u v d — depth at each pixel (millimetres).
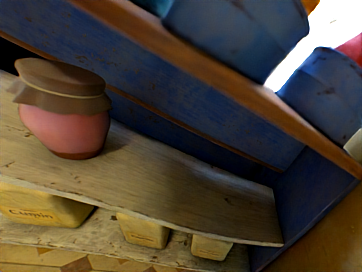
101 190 76
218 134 323
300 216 362
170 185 208
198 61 73
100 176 80
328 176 348
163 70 153
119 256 125
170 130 394
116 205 90
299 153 483
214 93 256
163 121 355
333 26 3552
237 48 105
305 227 336
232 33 89
